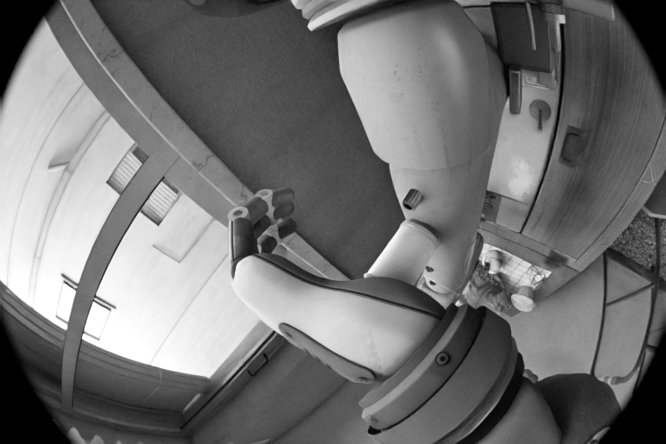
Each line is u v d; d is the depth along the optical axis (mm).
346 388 914
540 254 285
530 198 228
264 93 252
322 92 309
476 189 96
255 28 200
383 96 66
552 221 218
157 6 102
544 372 454
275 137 288
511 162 218
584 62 57
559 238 221
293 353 571
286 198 132
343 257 492
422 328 52
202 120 212
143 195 252
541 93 121
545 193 204
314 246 416
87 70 117
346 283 70
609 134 73
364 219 495
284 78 260
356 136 391
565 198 176
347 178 413
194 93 192
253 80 234
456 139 69
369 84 65
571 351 412
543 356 510
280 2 72
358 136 394
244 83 228
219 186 231
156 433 293
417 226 124
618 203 93
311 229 396
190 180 305
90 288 193
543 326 603
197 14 143
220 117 226
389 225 584
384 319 55
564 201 180
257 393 511
